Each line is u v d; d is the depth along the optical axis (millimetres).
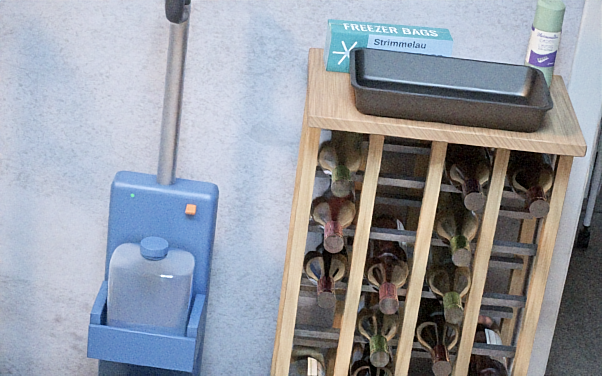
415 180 2526
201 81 2681
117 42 2652
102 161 2751
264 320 2893
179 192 2620
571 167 2730
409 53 2520
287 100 2696
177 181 2645
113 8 2625
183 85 2559
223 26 2636
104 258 2837
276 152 2740
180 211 2631
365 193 2508
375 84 2513
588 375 3495
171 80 2543
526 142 2400
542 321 2871
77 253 2833
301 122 2714
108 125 2721
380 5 2618
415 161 2691
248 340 2913
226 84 2684
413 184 2526
